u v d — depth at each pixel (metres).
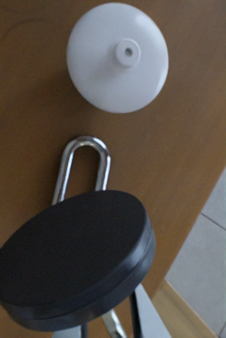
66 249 0.133
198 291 1.210
